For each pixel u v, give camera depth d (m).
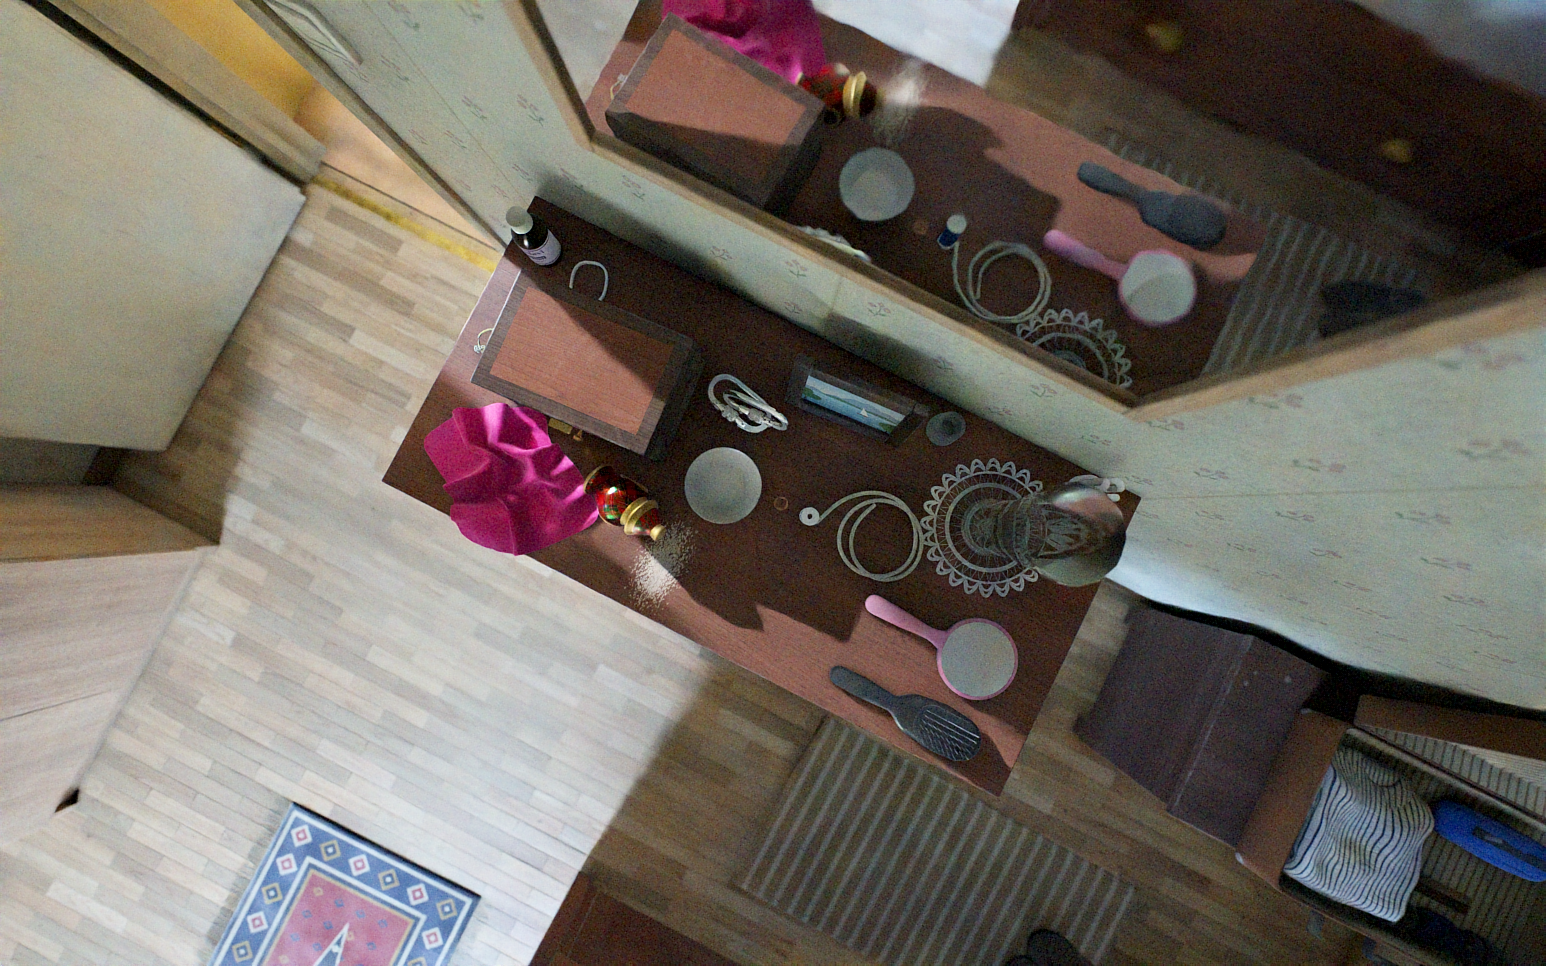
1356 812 1.163
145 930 1.683
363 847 1.689
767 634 0.834
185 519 1.738
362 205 1.781
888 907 1.683
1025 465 0.846
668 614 0.835
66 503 1.556
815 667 0.832
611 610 1.727
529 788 1.703
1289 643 1.334
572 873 1.692
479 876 1.691
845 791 1.698
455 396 0.850
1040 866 1.689
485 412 0.845
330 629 1.724
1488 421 0.379
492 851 1.694
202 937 1.682
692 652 1.723
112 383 1.531
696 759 1.707
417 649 1.721
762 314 0.856
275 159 1.667
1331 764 1.175
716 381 0.838
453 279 1.774
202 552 1.719
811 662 0.832
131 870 1.691
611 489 0.772
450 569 1.732
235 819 1.698
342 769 1.705
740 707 1.714
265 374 1.759
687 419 0.849
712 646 0.833
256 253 1.716
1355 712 1.263
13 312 1.291
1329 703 1.264
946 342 0.669
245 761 1.705
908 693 0.831
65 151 1.248
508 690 1.716
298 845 1.690
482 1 0.473
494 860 1.693
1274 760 1.258
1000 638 0.824
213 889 1.688
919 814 1.696
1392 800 1.173
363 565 1.733
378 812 1.699
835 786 1.699
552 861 1.693
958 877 1.687
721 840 1.696
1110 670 1.668
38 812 1.573
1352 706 1.263
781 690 1.717
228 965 1.674
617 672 1.719
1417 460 0.455
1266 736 1.260
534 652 1.721
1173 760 1.324
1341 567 0.742
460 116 0.725
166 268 1.523
